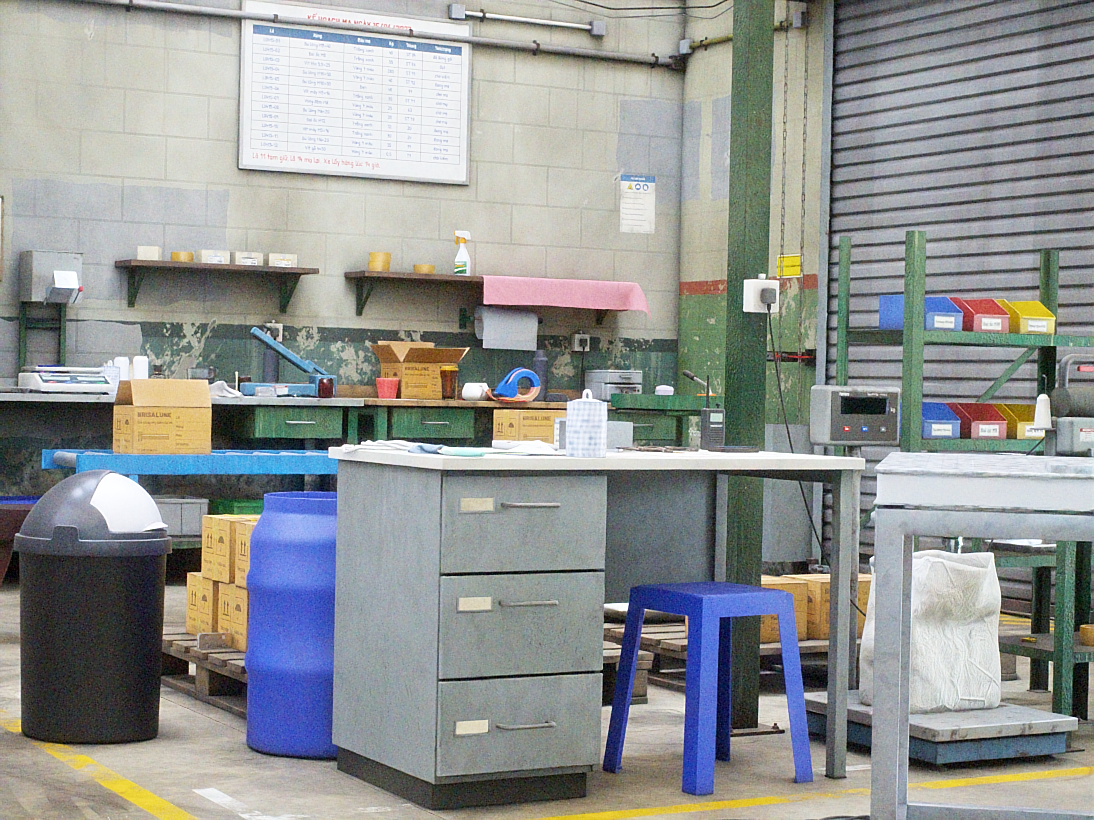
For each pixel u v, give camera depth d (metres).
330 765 4.960
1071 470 3.175
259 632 5.094
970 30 8.951
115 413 7.748
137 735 5.212
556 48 10.591
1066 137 8.444
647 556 5.291
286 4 9.905
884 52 9.450
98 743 5.176
